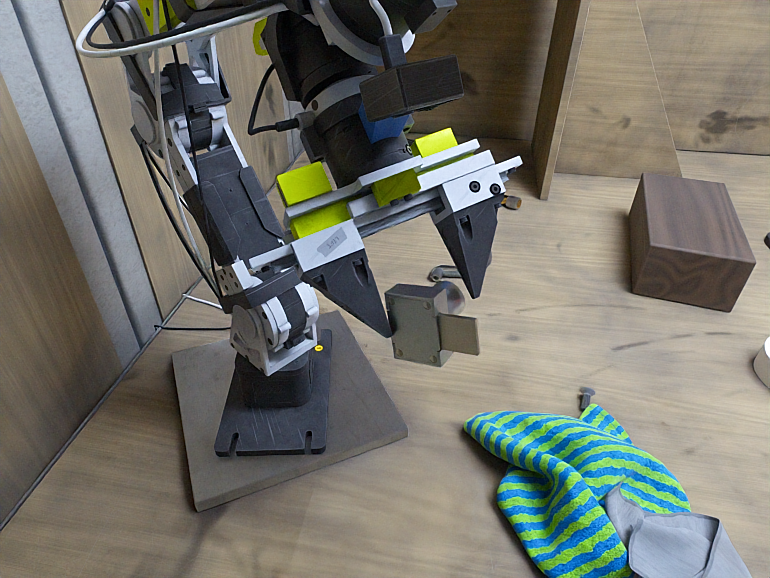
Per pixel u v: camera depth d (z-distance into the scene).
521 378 0.716
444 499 0.569
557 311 0.836
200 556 0.518
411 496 0.571
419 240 1.015
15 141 0.552
